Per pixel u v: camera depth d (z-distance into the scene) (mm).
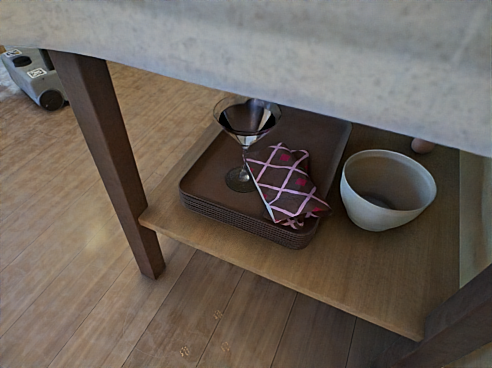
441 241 614
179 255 900
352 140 824
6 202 1039
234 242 617
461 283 659
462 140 237
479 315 392
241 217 586
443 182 720
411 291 547
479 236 656
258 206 611
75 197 1051
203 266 876
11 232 958
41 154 1199
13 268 877
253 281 844
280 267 580
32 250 915
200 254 901
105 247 920
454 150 794
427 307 528
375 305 531
